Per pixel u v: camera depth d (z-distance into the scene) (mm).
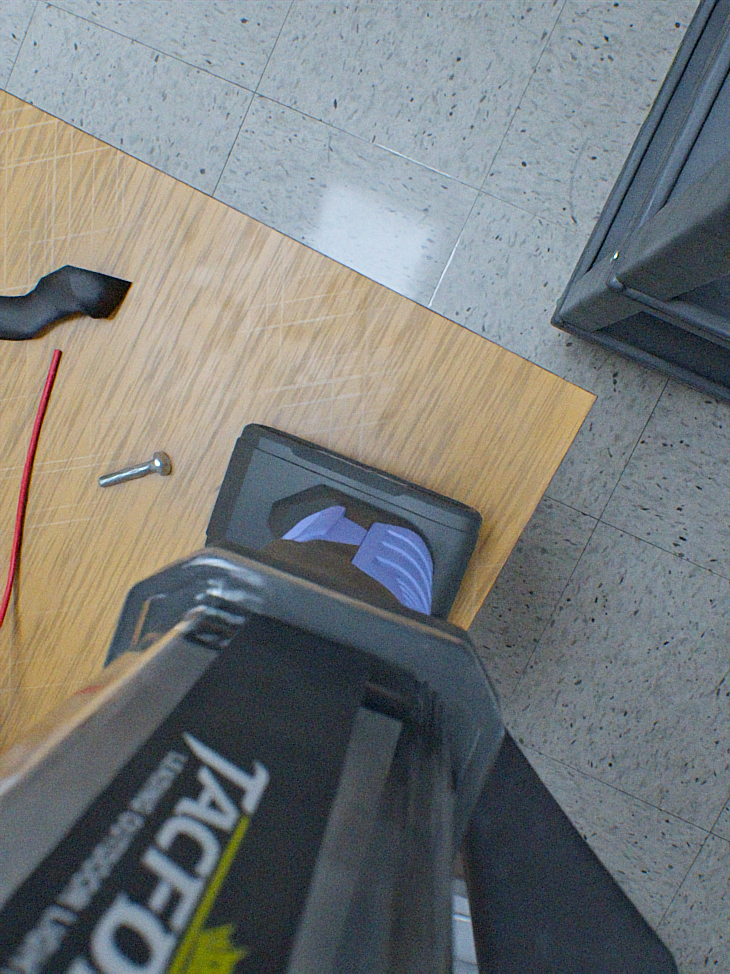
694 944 1066
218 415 310
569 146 986
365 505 266
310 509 263
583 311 722
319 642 125
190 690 95
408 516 267
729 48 531
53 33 1033
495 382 299
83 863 61
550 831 157
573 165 988
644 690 1040
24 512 321
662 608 1028
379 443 305
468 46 986
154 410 312
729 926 1059
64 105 1041
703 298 560
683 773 1045
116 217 307
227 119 1022
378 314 301
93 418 315
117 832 66
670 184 544
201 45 1017
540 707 1055
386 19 992
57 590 323
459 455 303
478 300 1014
